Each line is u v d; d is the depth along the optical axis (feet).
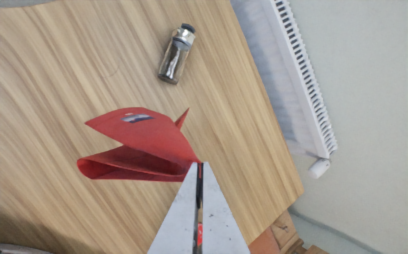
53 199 1.309
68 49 1.302
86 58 1.349
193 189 0.468
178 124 1.168
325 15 1.921
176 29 1.453
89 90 1.368
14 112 1.203
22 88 1.213
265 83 2.604
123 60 1.443
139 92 1.498
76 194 1.366
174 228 0.386
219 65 1.748
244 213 1.935
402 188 2.212
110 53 1.407
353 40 1.843
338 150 2.618
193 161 0.558
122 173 0.958
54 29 1.262
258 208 2.000
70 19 1.294
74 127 1.343
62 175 1.327
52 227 1.313
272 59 2.312
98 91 1.390
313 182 3.324
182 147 0.620
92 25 1.350
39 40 1.234
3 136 1.190
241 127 1.871
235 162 1.865
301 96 2.257
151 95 1.533
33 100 1.239
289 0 2.123
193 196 0.450
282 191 2.115
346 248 3.250
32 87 1.233
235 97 1.829
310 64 2.202
